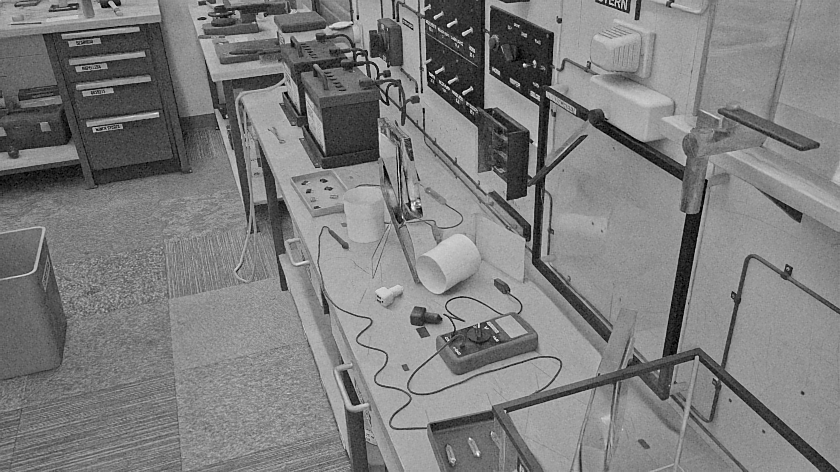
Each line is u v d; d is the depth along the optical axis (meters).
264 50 3.141
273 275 3.149
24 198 3.915
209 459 2.231
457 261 1.429
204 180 4.045
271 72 3.155
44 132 3.976
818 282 0.821
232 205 3.760
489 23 1.524
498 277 1.502
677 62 0.977
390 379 1.234
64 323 2.827
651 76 1.037
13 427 2.383
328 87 1.977
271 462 2.212
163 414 2.412
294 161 2.070
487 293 1.452
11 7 3.935
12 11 3.841
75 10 3.817
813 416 0.869
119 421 2.390
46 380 2.585
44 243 2.672
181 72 4.574
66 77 3.708
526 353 1.283
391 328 1.360
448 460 1.066
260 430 2.332
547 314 1.383
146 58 3.779
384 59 2.190
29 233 2.712
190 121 4.733
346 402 1.289
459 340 1.265
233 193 3.886
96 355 2.701
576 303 1.290
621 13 1.076
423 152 2.097
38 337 2.553
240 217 3.639
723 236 0.957
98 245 3.434
